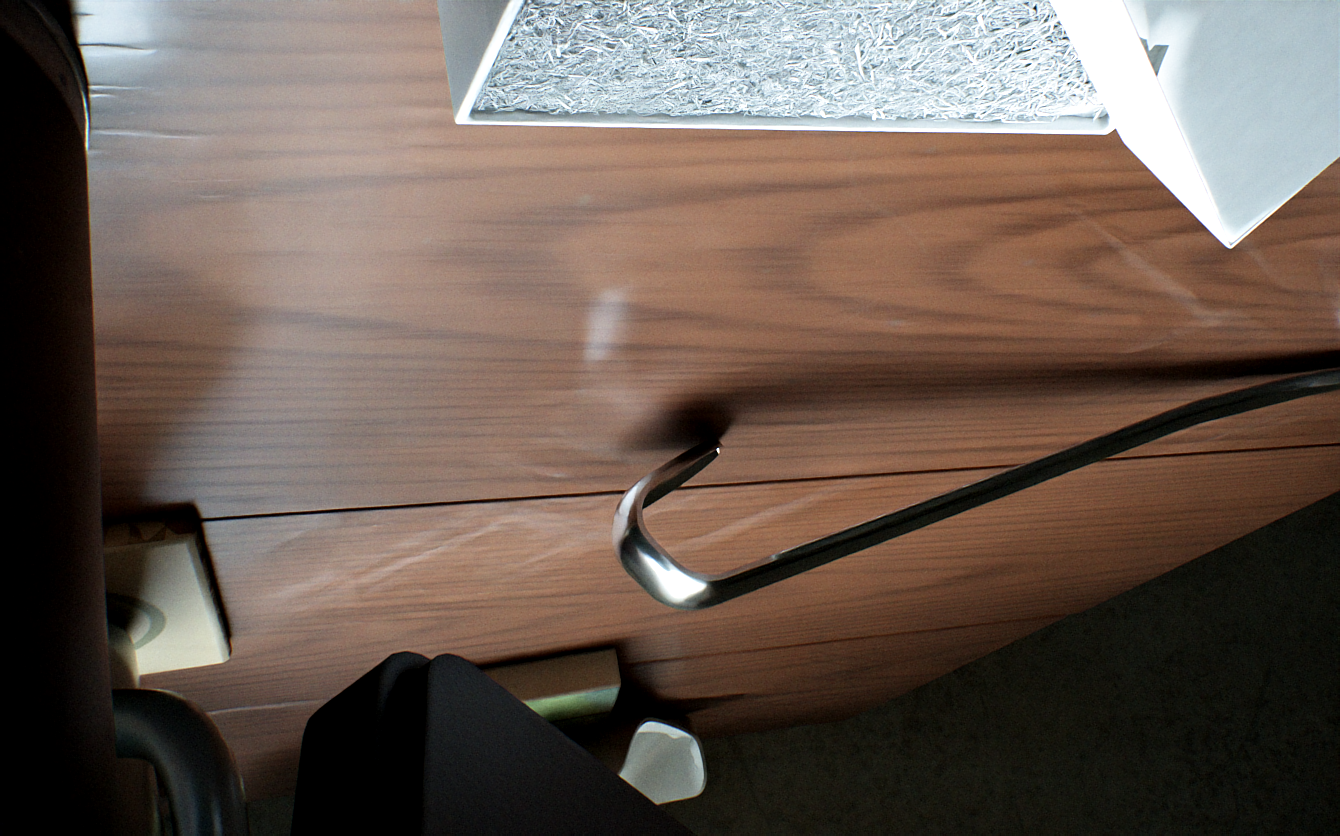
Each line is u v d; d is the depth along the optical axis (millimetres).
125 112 166
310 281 209
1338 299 294
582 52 131
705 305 241
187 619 324
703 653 483
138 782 295
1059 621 828
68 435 135
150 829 294
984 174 218
